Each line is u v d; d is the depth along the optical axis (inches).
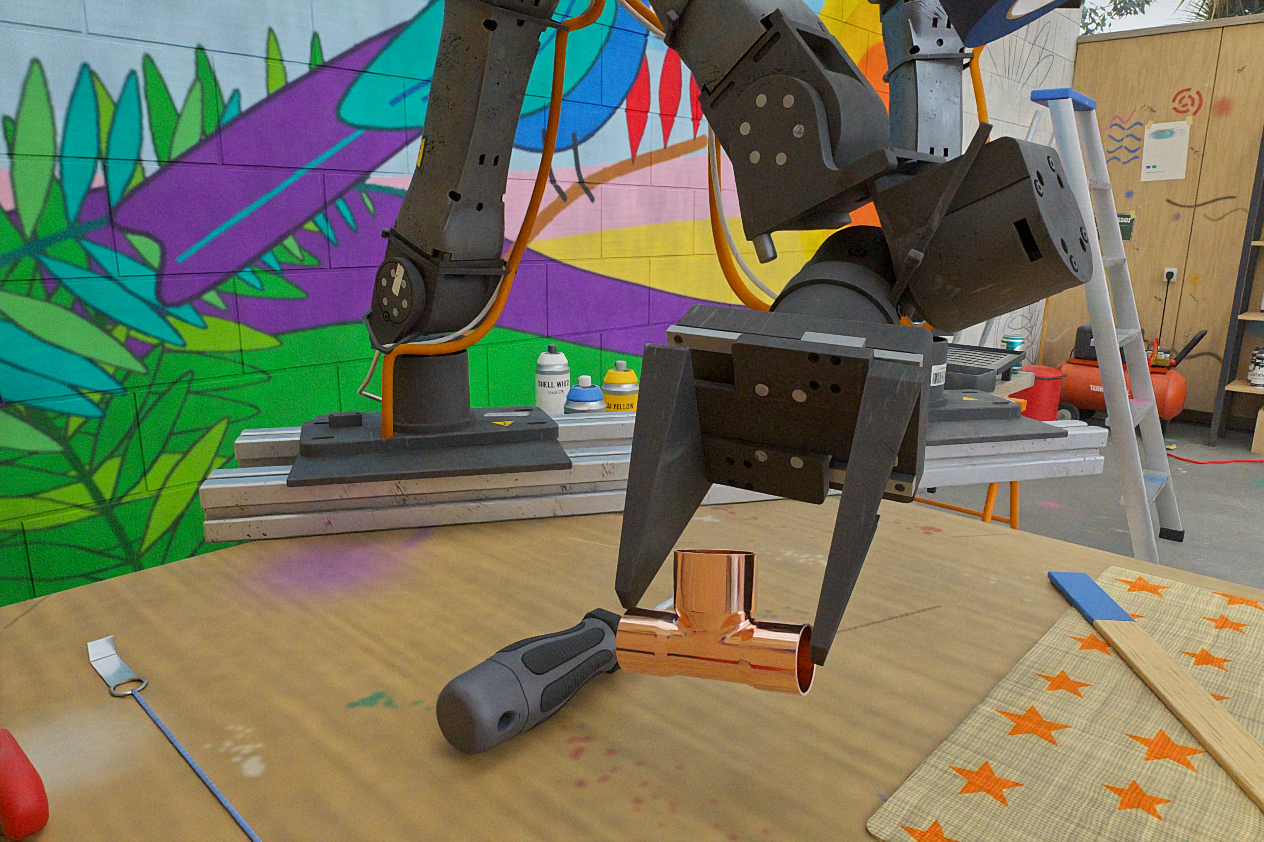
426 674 15.76
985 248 13.11
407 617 18.00
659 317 100.62
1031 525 125.57
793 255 119.10
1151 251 183.32
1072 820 11.95
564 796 12.47
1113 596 19.18
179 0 58.38
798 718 14.49
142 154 58.36
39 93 53.55
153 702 14.74
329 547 21.75
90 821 11.82
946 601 19.01
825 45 15.86
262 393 67.38
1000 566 20.98
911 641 17.18
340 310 71.02
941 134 26.87
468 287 23.46
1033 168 12.88
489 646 16.82
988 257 13.14
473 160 21.53
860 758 13.42
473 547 21.86
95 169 56.49
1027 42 166.98
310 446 23.19
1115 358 104.97
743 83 15.43
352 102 68.68
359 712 14.52
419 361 23.96
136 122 57.76
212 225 62.49
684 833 11.74
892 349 12.04
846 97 14.59
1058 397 171.46
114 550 61.37
